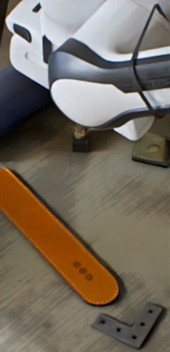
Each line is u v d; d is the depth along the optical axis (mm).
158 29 898
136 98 846
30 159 1206
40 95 1219
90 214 1143
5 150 1217
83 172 1191
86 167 1197
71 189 1171
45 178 1183
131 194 1166
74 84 875
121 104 863
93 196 1163
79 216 1140
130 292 1063
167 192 1168
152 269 1086
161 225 1131
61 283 1071
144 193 1167
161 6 904
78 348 1011
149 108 838
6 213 1136
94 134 1239
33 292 1062
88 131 1242
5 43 2616
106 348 1011
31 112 1221
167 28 903
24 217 1132
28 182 1178
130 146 1224
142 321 1031
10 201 1149
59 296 1058
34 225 1123
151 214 1143
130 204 1154
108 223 1133
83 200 1158
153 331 1027
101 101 870
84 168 1196
